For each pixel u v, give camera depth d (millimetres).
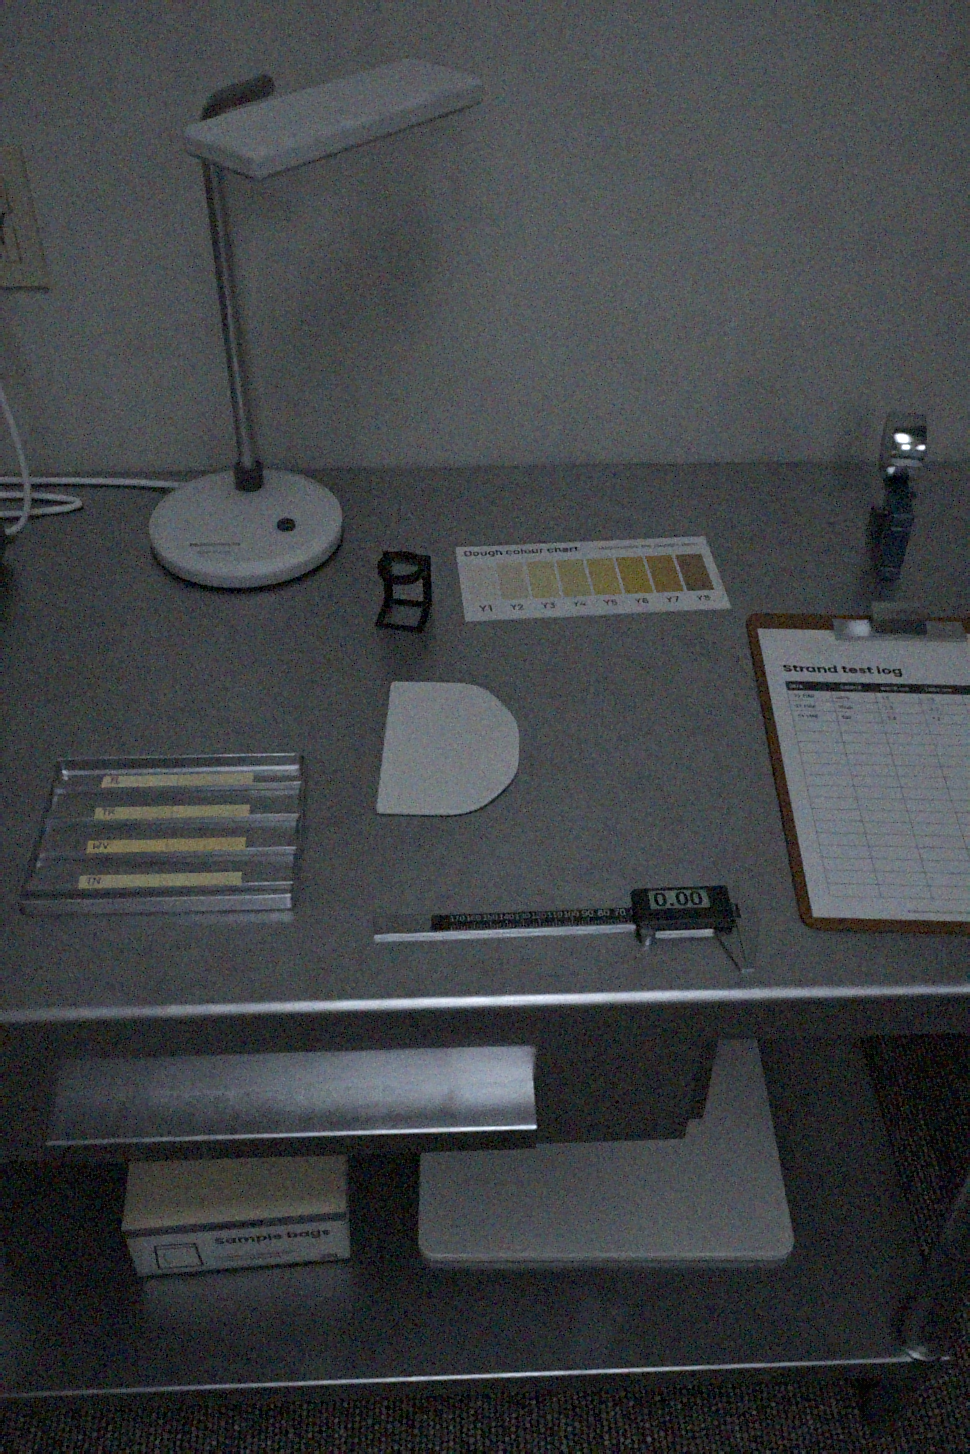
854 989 822
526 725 992
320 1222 1274
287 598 1102
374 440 1255
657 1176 1380
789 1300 1299
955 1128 1667
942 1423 1412
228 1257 1299
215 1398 1247
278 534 1131
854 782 946
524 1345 1265
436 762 956
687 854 900
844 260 1162
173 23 1019
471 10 1022
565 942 844
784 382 1234
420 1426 1404
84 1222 1350
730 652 1057
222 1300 1294
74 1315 1282
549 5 1022
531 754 969
